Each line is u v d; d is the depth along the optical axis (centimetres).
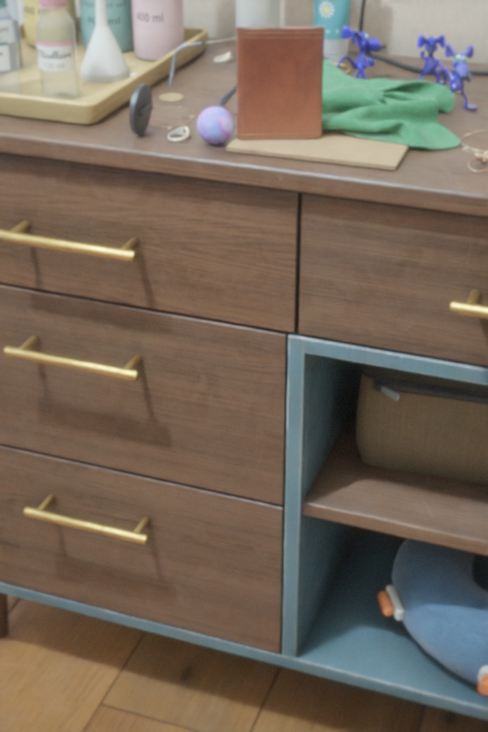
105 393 130.9
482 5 139.3
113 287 123.4
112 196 118.0
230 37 152.3
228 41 149.0
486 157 108.6
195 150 113.2
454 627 133.7
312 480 132.6
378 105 115.6
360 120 114.7
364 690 156.1
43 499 142.4
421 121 117.6
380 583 152.7
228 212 114.2
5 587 152.9
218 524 134.4
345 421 144.2
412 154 112.3
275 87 111.6
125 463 134.9
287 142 113.7
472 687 136.7
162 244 118.7
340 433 142.0
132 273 121.7
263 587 136.7
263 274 116.3
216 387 125.0
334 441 140.2
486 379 113.3
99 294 124.5
